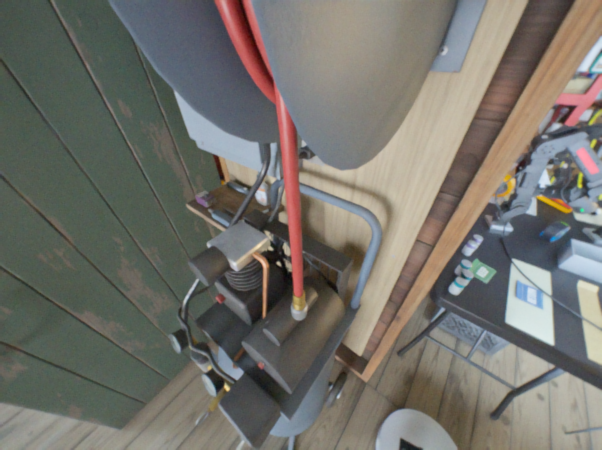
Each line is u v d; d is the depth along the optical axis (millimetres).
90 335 773
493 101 389
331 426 1071
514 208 948
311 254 505
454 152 374
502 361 1268
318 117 143
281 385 444
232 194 815
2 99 448
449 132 363
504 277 828
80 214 619
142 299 878
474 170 461
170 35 164
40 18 445
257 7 86
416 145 404
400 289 783
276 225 584
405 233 519
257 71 183
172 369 1186
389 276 629
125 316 848
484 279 822
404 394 1161
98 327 783
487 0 269
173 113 702
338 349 1295
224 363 618
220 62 200
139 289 850
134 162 672
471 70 310
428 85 347
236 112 232
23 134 486
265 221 597
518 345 681
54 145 529
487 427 1059
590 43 252
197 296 1117
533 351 661
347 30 131
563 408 1107
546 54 276
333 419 1090
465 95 327
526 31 328
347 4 122
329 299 494
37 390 709
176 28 165
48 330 668
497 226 1016
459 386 1182
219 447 1023
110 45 536
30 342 645
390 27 167
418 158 414
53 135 521
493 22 275
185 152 781
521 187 902
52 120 511
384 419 1087
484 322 712
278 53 100
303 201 685
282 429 743
